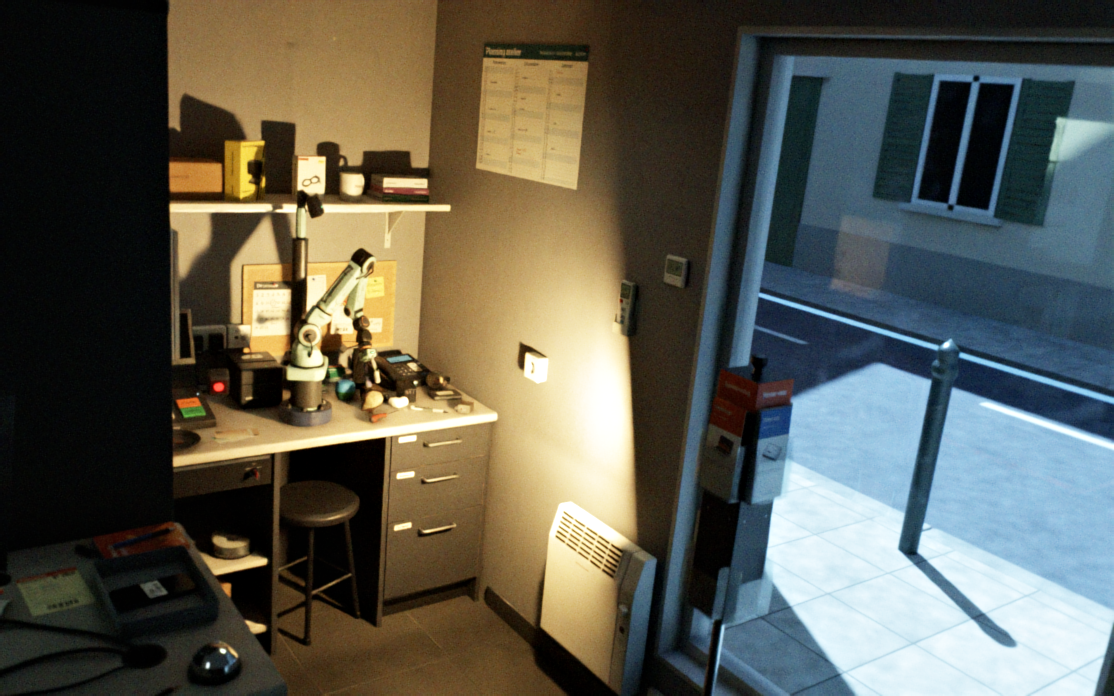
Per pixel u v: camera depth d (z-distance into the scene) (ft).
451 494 11.186
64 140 5.881
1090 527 16.697
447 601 11.804
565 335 10.053
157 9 6.109
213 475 9.412
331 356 12.132
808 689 10.697
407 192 11.451
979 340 28.909
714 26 7.983
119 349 6.396
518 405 10.903
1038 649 11.967
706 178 8.198
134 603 5.696
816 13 7.136
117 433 6.535
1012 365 26.767
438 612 11.544
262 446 9.604
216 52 10.388
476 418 11.018
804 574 13.335
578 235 9.733
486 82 10.902
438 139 11.918
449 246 11.905
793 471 17.084
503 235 10.878
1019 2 5.898
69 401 6.303
